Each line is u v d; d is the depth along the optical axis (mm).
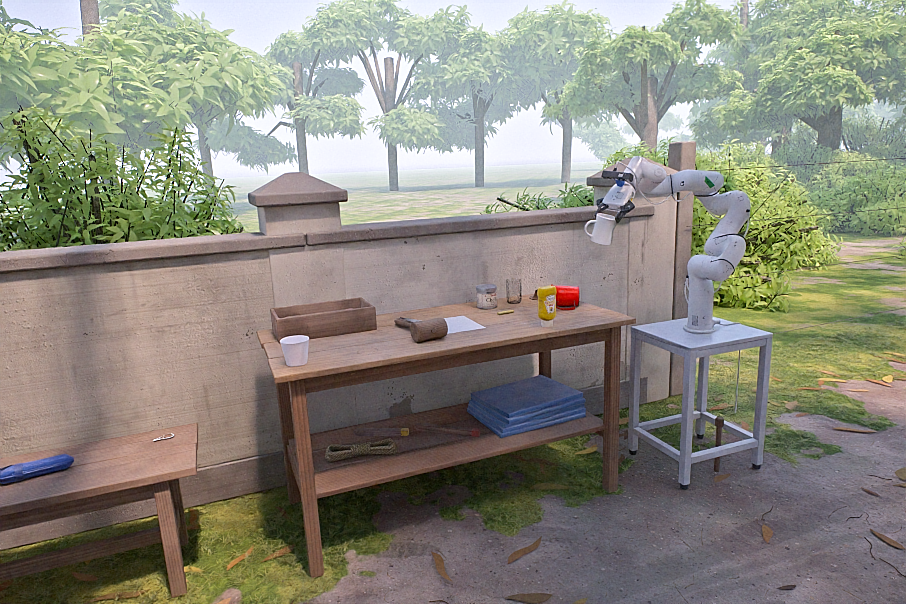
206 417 2381
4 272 2023
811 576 1877
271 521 2294
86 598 1916
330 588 1919
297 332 2124
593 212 2865
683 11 17586
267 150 32028
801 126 15911
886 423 2893
